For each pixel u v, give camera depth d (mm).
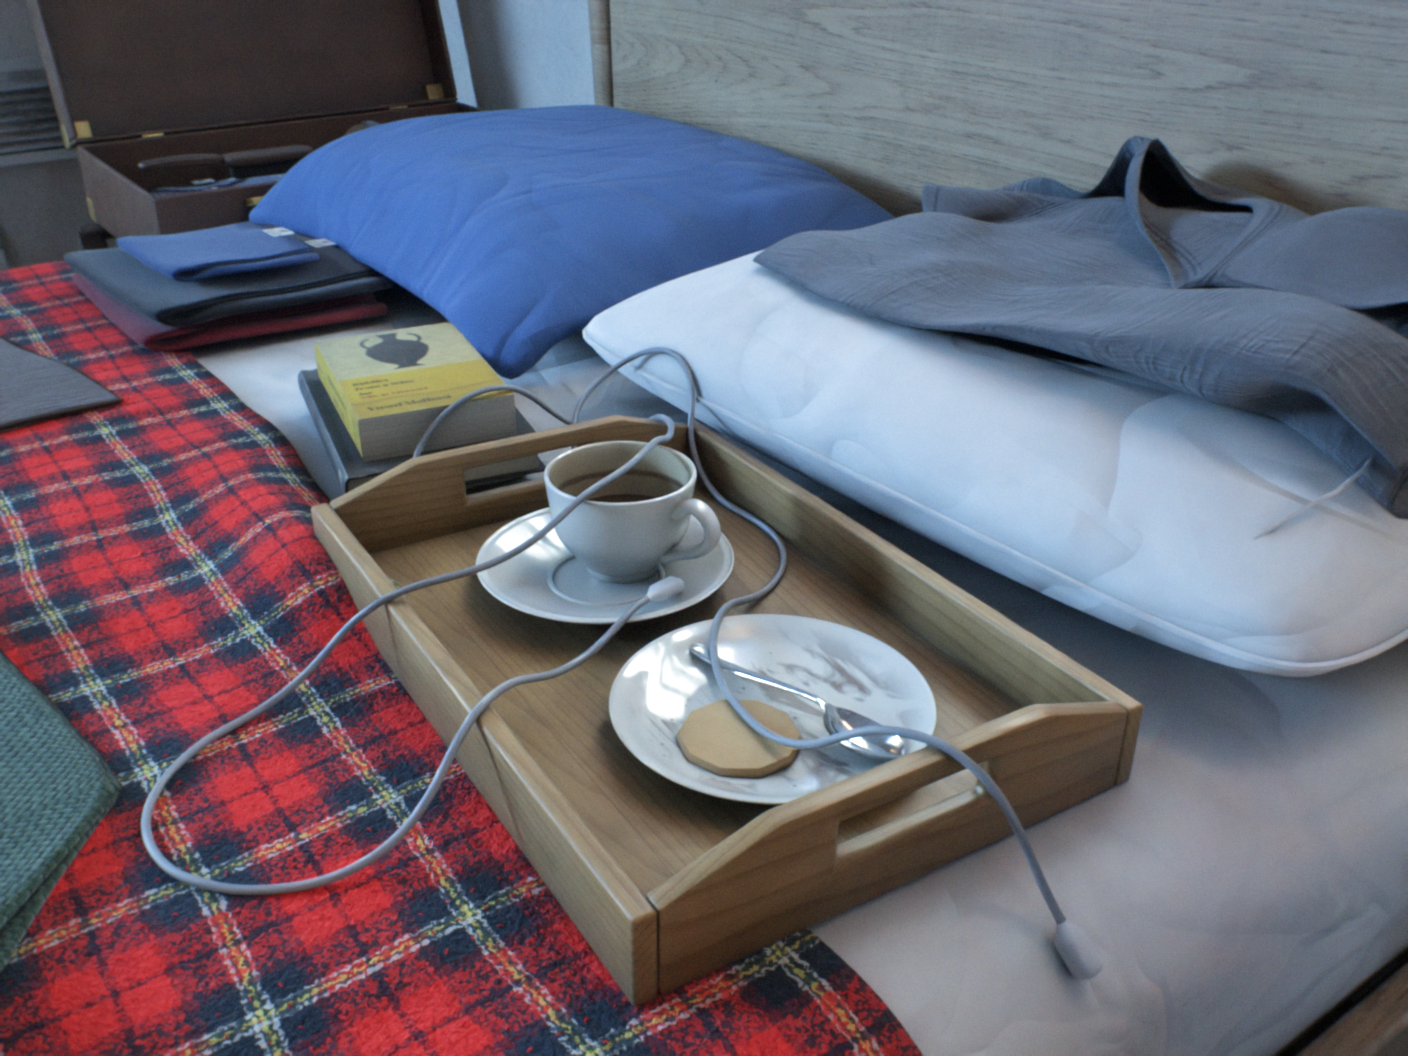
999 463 721
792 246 959
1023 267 911
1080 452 709
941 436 749
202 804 603
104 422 1008
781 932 523
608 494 792
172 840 581
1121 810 601
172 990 505
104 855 573
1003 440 731
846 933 534
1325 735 658
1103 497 682
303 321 1196
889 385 789
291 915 540
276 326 1182
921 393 776
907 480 756
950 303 838
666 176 1225
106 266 1238
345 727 655
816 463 819
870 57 1340
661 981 496
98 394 1050
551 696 663
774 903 513
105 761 625
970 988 519
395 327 1229
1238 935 592
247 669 702
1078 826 592
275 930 532
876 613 740
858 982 505
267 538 785
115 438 980
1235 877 594
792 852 506
